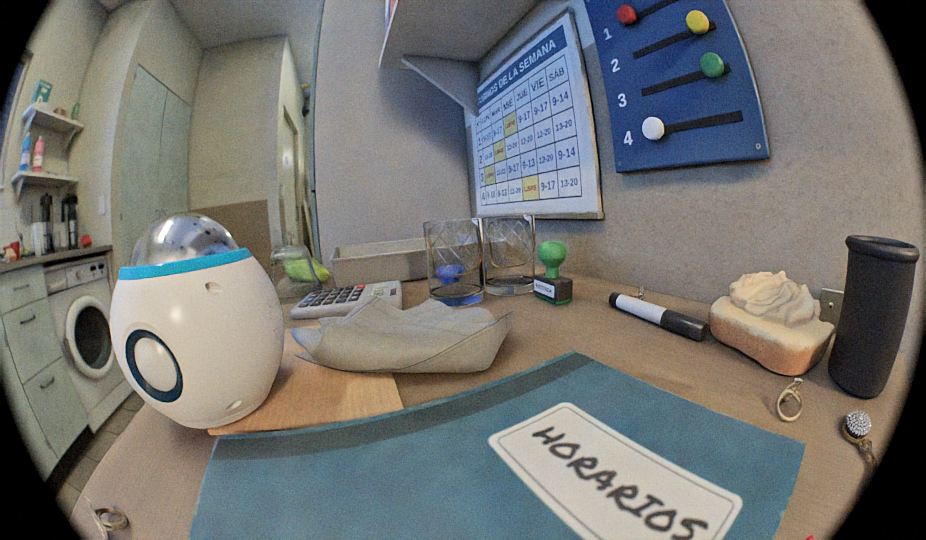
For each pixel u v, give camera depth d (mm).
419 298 399
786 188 151
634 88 299
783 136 143
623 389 126
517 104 561
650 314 234
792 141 134
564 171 463
